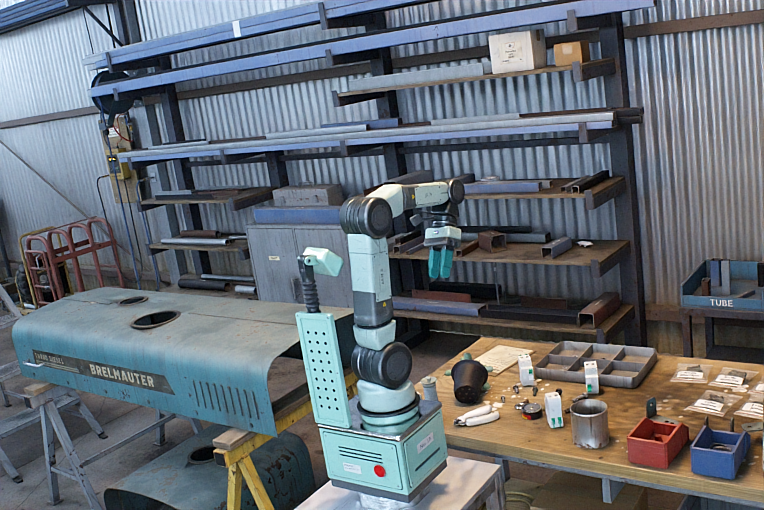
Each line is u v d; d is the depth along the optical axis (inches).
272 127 240.48
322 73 217.89
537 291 201.46
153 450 175.01
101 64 240.52
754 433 79.99
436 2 195.87
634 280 175.49
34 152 326.56
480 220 205.42
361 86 187.51
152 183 276.63
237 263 267.16
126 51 231.82
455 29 165.88
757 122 158.57
